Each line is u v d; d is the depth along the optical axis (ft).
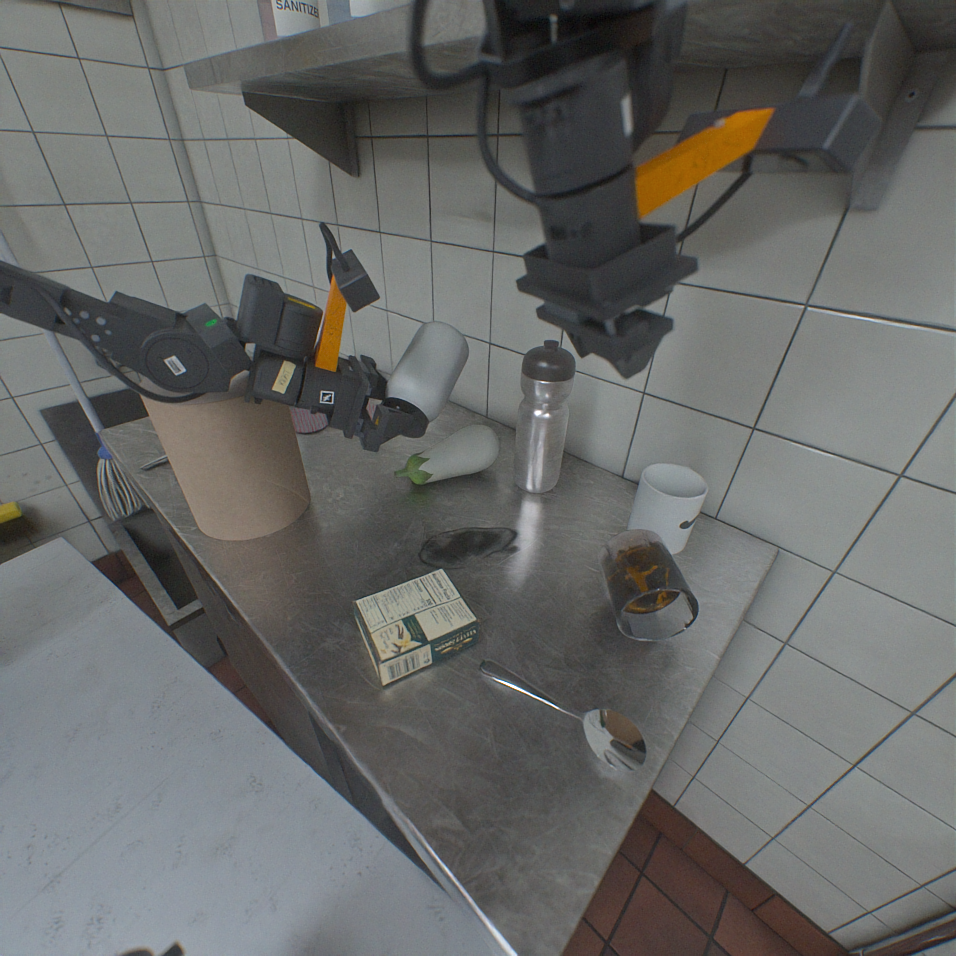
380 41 1.465
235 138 3.729
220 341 1.376
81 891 1.182
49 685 1.636
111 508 4.940
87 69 3.747
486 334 2.734
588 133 0.741
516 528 2.094
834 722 2.227
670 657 1.560
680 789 3.258
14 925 1.127
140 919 1.142
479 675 1.485
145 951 0.743
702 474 2.164
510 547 1.988
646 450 2.316
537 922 1.003
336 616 1.661
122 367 4.742
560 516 2.175
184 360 1.367
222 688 1.645
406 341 3.288
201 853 1.254
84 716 1.550
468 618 1.527
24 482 4.535
